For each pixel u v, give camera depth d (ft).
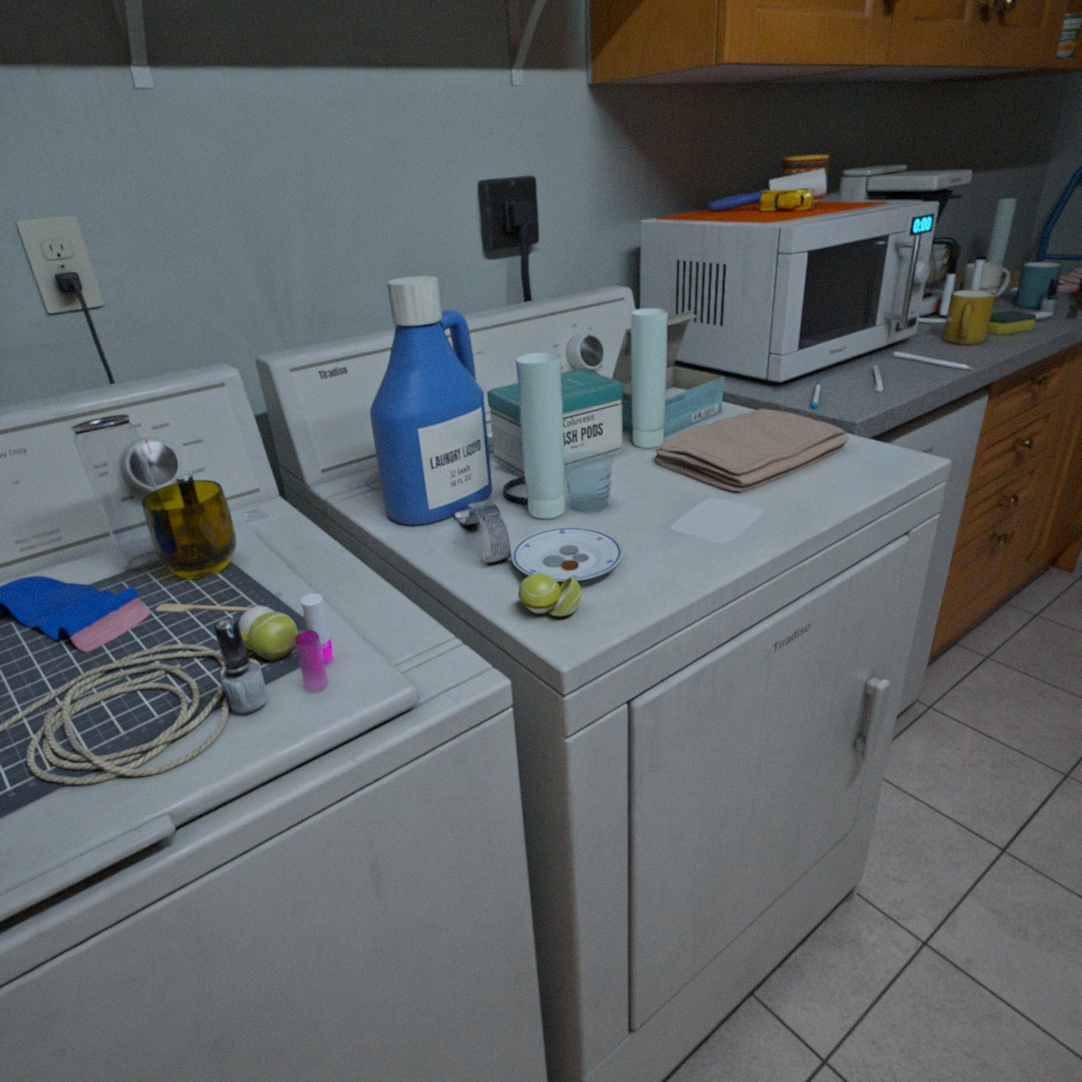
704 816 2.947
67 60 3.022
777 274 4.158
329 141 3.737
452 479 3.002
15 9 2.878
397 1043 2.342
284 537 2.999
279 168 3.637
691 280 4.644
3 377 3.241
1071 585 7.743
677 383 4.207
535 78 4.308
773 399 4.250
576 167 4.681
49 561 2.900
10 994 1.499
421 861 2.125
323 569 2.742
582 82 4.506
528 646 2.248
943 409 4.662
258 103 3.489
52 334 3.298
